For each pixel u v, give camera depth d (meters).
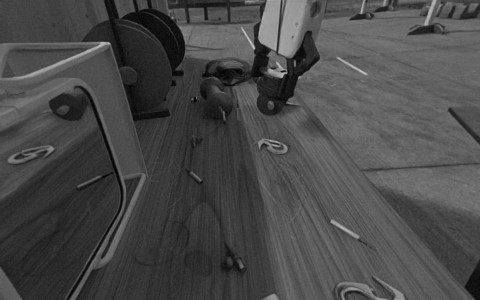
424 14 7.417
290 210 0.420
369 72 3.872
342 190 0.457
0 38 0.592
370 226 0.392
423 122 2.542
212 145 0.597
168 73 0.697
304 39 0.437
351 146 2.237
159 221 0.411
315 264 0.343
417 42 5.125
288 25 0.437
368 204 0.429
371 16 8.061
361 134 2.400
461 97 2.965
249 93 0.871
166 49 0.906
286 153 0.559
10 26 0.599
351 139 2.333
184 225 0.401
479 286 0.766
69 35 0.810
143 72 0.680
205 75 0.955
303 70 0.458
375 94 3.173
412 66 3.968
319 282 0.324
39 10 0.722
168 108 0.784
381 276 0.331
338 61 4.449
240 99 0.829
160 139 0.628
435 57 4.251
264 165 0.525
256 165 0.526
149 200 0.451
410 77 3.588
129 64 0.663
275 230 0.388
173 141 0.618
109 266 0.352
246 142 0.604
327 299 0.308
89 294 0.325
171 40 0.891
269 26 0.471
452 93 3.068
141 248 0.372
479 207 1.651
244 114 0.734
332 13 9.471
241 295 0.313
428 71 3.737
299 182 0.478
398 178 1.874
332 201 0.435
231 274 0.334
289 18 0.433
